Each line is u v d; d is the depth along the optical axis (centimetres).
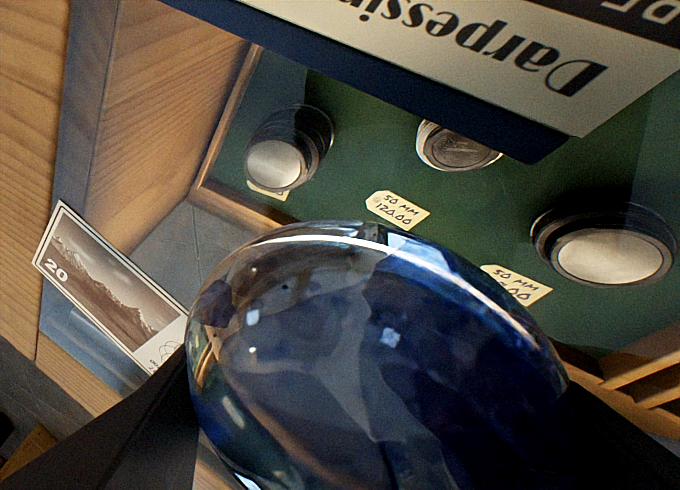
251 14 10.1
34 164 20.0
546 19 7.0
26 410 335.0
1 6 16.4
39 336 29.6
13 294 29.0
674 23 6.3
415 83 8.7
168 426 8.7
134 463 7.4
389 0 8.2
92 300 22.6
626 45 6.6
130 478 7.2
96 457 7.2
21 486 6.8
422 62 8.3
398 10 8.2
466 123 8.5
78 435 7.8
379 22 8.5
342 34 9.0
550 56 7.2
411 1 8.0
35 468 7.2
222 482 23.1
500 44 7.5
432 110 8.8
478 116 8.3
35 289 26.4
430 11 7.9
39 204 21.4
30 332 30.3
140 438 7.7
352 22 8.8
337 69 9.5
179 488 8.9
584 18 6.8
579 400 6.6
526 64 7.4
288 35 9.8
